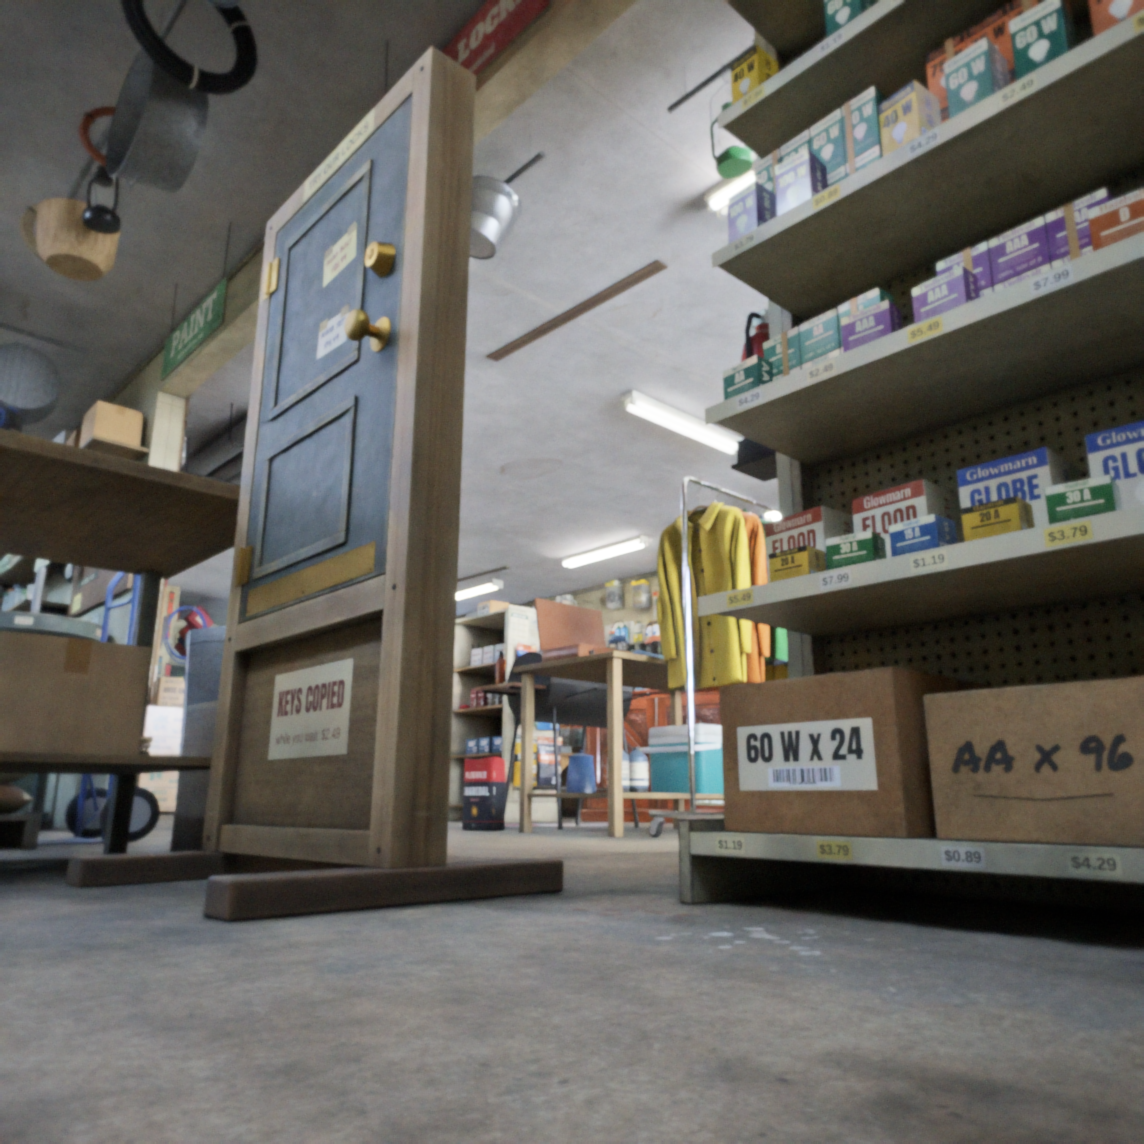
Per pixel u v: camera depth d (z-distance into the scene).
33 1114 0.432
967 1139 0.400
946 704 1.124
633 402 5.898
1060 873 0.941
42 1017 0.625
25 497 2.062
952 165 1.380
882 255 1.603
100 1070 0.501
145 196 4.060
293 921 1.107
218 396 6.043
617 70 3.350
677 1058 0.519
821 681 1.258
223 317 4.067
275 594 1.721
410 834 1.301
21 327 5.187
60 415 6.358
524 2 2.545
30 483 1.971
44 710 1.885
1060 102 1.260
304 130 3.654
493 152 3.768
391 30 3.184
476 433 6.628
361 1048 0.540
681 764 4.461
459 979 0.746
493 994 0.688
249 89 3.451
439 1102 0.444
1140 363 1.330
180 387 5.228
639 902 1.313
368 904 1.226
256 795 1.694
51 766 1.965
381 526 1.462
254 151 3.774
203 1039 0.563
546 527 8.899
